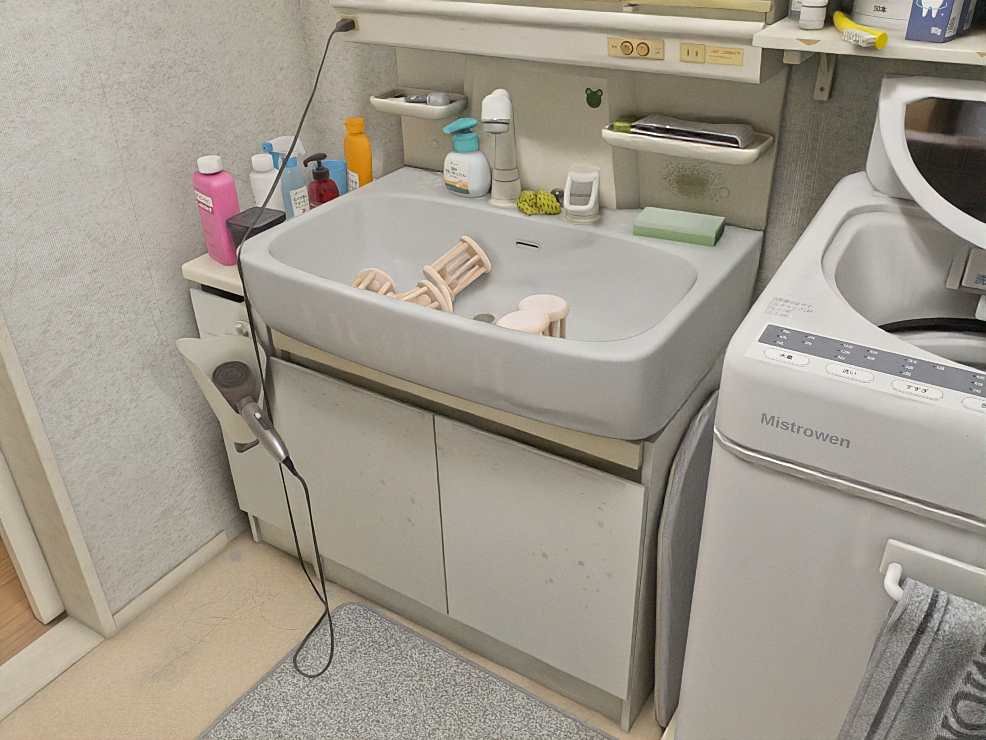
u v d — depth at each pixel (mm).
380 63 1717
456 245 1549
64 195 1435
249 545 1990
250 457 1806
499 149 1510
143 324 1638
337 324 1316
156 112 1542
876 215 1106
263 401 1684
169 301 1676
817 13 1079
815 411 838
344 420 1542
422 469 1484
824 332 884
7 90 1313
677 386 1232
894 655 845
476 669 1660
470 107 1592
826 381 826
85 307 1523
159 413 1727
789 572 948
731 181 1411
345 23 1471
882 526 859
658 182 1482
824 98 1287
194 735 1563
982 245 998
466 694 1613
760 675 1042
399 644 1717
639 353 1093
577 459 1325
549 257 1510
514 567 1470
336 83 1802
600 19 1235
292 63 1783
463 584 1572
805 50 1051
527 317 1262
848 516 875
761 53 1150
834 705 1000
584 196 1418
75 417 1564
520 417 1303
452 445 1413
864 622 924
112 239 1533
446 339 1198
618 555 1319
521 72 1499
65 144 1413
